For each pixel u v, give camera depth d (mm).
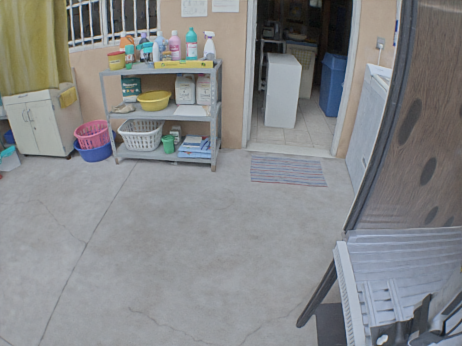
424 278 587
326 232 1738
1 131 2549
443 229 740
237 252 1614
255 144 2705
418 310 370
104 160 2447
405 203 700
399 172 638
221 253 1606
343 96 2215
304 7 4756
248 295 1361
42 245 1541
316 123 3205
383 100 1545
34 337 974
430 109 515
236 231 1759
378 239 736
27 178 2181
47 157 2503
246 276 1467
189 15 1909
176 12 1902
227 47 2055
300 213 1899
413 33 395
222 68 2173
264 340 1131
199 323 1214
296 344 1100
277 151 2601
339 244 735
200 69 1796
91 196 2007
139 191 2078
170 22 1960
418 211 714
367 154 1829
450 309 273
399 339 365
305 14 4852
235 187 2141
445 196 666
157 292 1358
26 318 1059
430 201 685
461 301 255
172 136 2313
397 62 459
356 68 1987
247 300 1334
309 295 1343
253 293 1371
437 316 294
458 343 380
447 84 464
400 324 392
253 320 1231
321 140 2834
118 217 1830
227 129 2518
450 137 546
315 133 2970
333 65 2969
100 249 1578
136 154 2308
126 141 2294
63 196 1989
